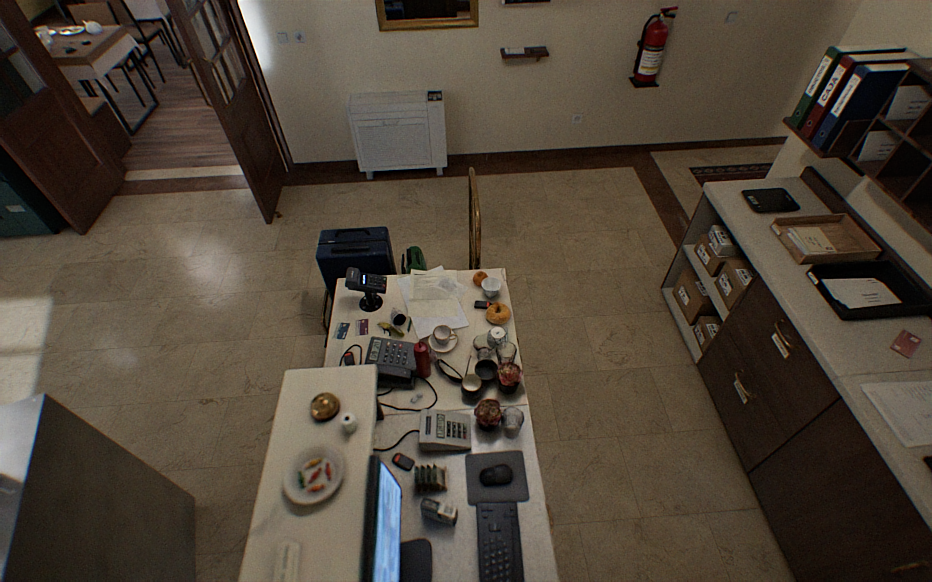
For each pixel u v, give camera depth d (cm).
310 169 404.9
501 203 371.6
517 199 374.5
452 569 136.6
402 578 134.3
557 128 393.0
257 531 114.7
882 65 171.7
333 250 230.0
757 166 398.3
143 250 342.1
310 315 298.8
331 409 132.1
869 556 154.6
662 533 211.2
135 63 457.7
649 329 286.9
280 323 294.9
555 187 384.2
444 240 343.8
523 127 390.0
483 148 402.3
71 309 305.6
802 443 181.7
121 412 255.8
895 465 141.6
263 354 279.6
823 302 182.7
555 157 413.3
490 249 336.5
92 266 331.9
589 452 236.6
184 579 190.5
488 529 141.8
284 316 298.7
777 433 195.8
